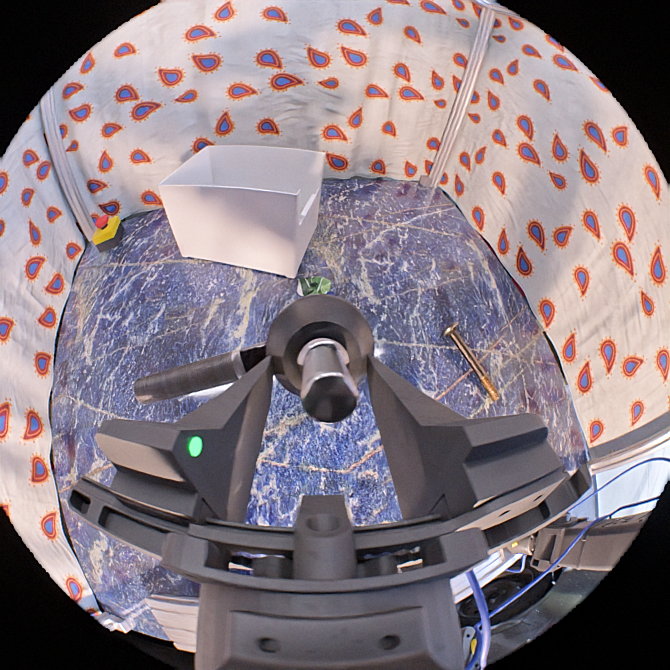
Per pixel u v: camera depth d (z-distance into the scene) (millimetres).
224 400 84
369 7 211
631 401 243
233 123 458
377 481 331
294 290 473
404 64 383
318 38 297
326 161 636
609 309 310
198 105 380
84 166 341
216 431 66
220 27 206
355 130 554
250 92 392
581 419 388
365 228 582
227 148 421
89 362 352
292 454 340
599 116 133
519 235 514
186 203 364
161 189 340
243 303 449
